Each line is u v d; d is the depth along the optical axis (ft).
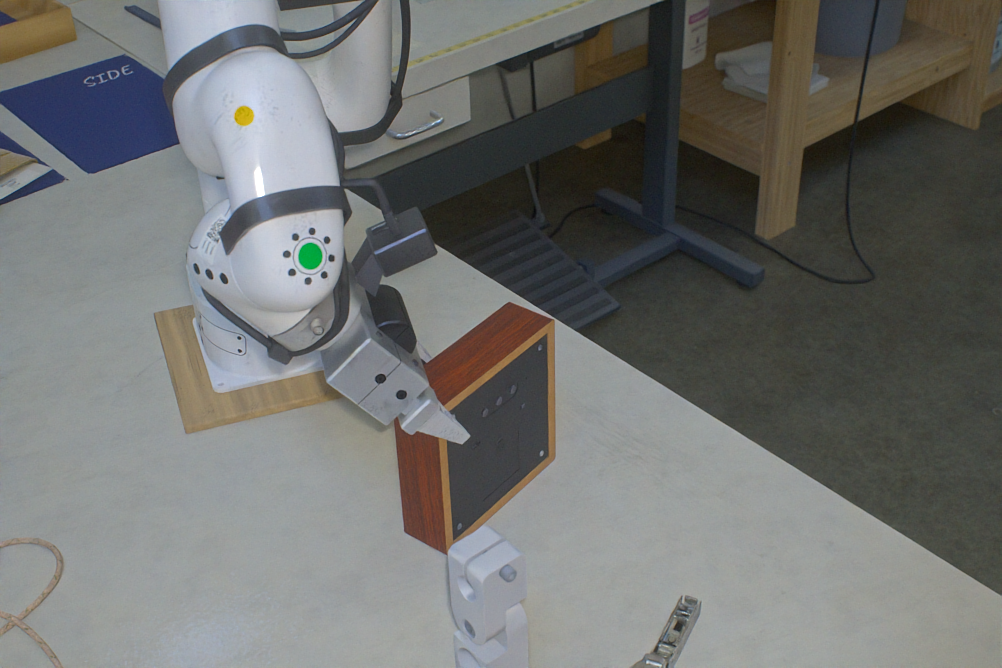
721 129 9.591
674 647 3.329
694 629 3.413
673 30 8.751
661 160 9.312
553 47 8.029
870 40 8.483
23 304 4.692
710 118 9.680
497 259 8.838
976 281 9.179
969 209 9.946
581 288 8.777
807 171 10.474
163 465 3.981
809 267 9.375
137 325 4.570
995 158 10.559
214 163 3.049
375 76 3.722
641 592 3.520
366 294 3.383
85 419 4.166
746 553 3.624
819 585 3.524
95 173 5.448
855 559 3.596
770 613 3.450
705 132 9.727
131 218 5.151
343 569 3.616
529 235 9.036
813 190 10.234
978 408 8.081
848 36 10.334
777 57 8.935
